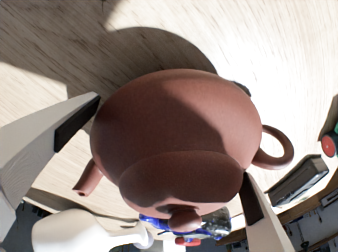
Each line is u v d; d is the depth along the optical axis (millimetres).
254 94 99
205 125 56
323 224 1198
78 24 63
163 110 54
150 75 58
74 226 191
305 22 59
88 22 63
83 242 178
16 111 95
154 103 54
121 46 75
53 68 78
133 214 268
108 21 65
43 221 184
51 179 176
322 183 317
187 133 55
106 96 96
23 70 74
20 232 1647
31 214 2067
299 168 186
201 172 52
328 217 1192
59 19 58
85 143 125
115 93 61
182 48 78
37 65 74
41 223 179
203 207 66
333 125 128
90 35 68
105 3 58
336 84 88
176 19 67
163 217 76
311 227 1323
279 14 60
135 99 55
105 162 71
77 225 195
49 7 52
